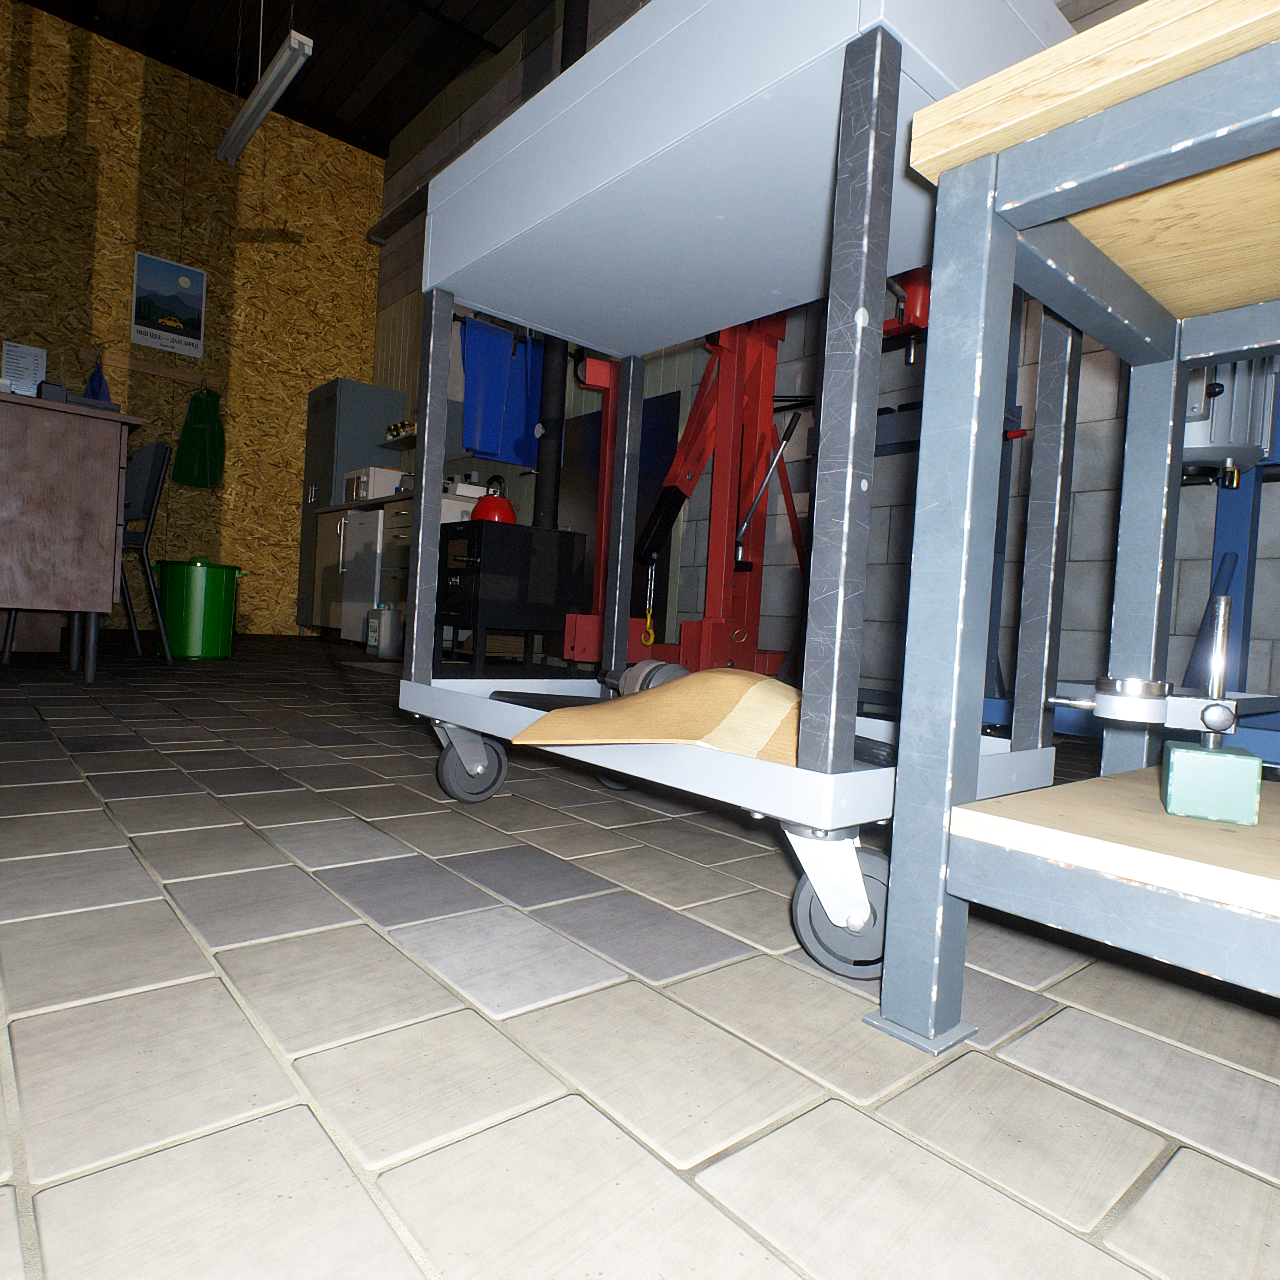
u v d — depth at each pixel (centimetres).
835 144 70.6
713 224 86.1
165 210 533.8
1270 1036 58.0
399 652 423.3
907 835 54.9
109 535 225.2
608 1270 33.5
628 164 76.4
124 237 520.0
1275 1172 42.7
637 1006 56.6
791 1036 53.8
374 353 629.4
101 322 514.7
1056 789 61.5
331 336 607.7
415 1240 34.6
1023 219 52.7
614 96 78.4
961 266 53.4
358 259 617.5
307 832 93.9
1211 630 55.7
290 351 589.5
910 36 58.1
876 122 56.5
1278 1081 51.9
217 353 558.6
